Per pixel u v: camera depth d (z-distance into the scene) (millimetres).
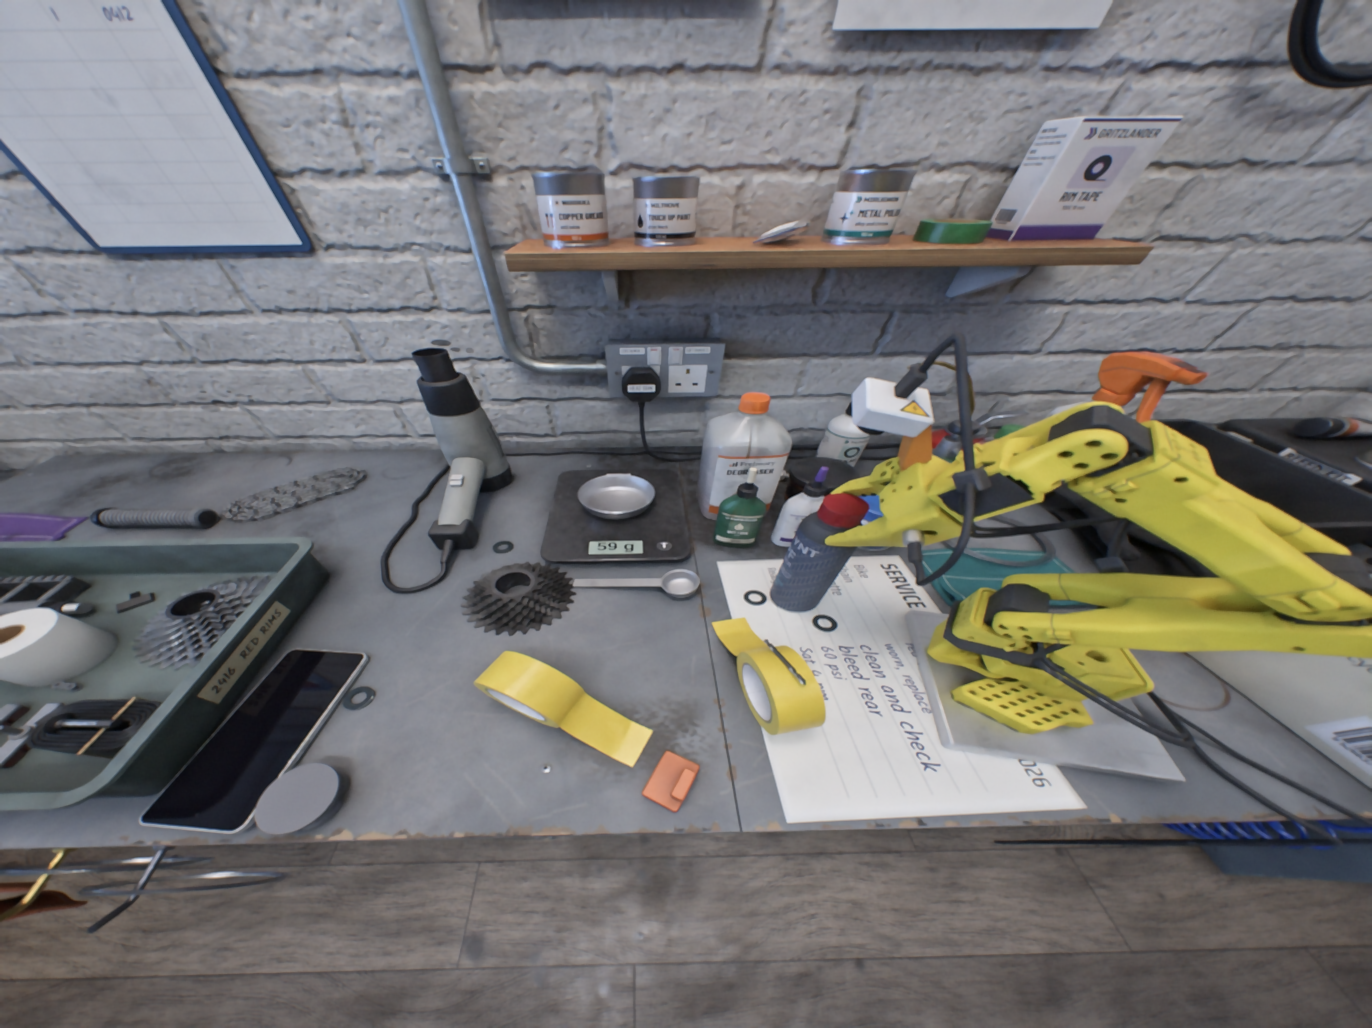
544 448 715
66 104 375
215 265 488
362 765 331
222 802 303
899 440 721
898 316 549
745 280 511
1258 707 362
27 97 371
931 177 433
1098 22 345
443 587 474
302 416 660
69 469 674
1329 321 565
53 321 536
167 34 344
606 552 493
